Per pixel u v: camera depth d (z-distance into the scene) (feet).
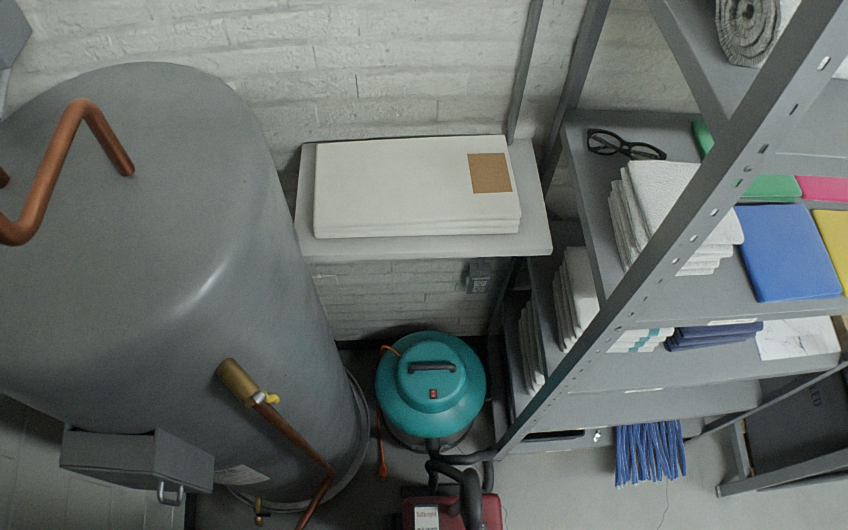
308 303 3.096
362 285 5.272
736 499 5.844
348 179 3.093
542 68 2.963
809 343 3.724
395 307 5.758
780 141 1.322
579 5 2.557
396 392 5.185
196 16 2.516
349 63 2.870
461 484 2.733
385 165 3.147
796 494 5.829
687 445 6.201
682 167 2.497
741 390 4.817
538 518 5.811
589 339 2.744
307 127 3.321
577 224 4.233
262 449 3.376
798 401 4.851
